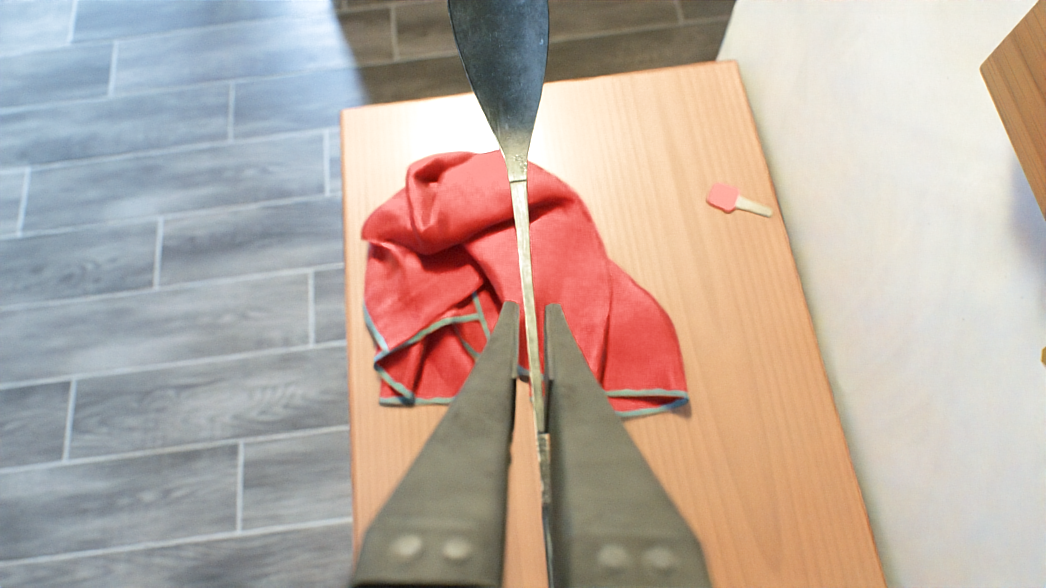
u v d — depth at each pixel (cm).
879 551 47.1
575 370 17.2
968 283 33.6
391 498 12.6
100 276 149.4
